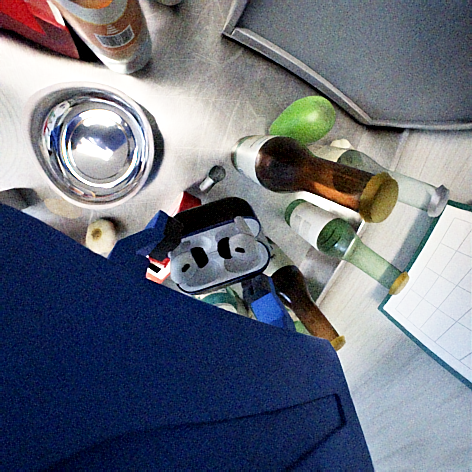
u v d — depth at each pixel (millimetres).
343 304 352
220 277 115
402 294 239
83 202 202
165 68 196
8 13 124
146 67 187
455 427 176
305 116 221
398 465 207
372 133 322
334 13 126
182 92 217
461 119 177
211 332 57
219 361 52
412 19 112
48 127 162
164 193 268
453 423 177
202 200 293
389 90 192
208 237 115
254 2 140
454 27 111
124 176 227
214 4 178
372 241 327
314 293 386
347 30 136
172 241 85
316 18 136
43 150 166
